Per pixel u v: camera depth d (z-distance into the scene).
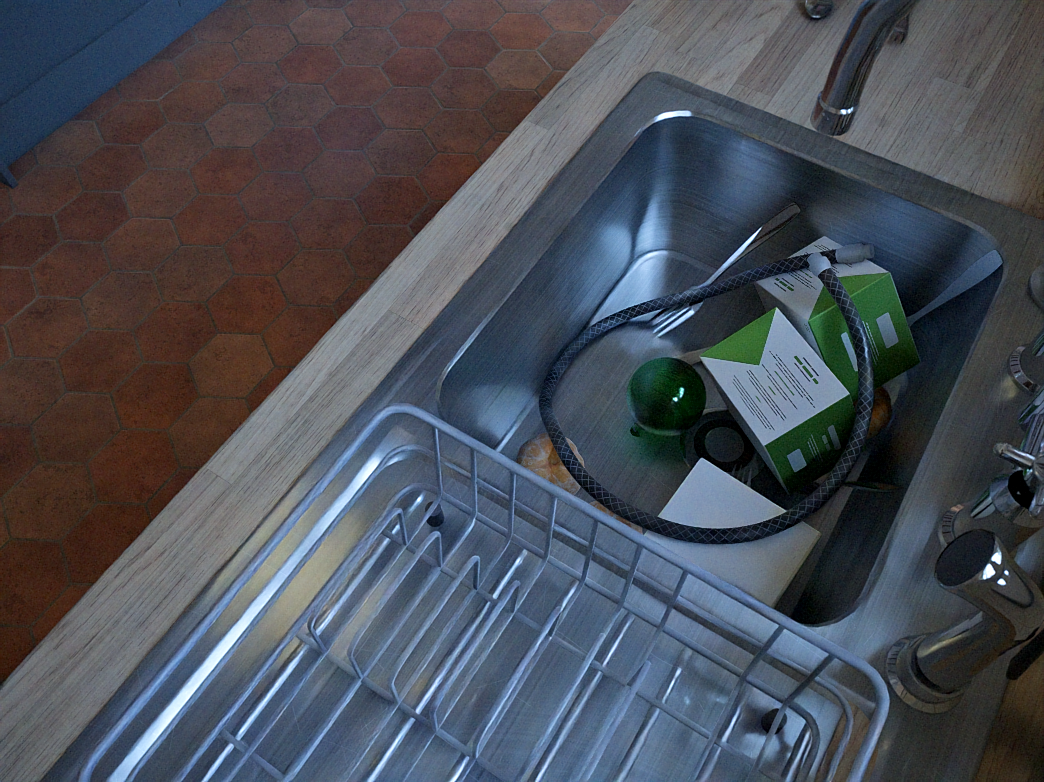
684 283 1.003
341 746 0.567
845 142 0.853
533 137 0.859
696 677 0.589
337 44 2.357
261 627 0.608
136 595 0.617
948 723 0.567
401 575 0.523
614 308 0.985
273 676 0.591
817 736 0.544
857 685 0.580
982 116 0.871
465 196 0.817
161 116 2.210
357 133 2.174
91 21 2.059
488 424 0.846
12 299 1.905
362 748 0.543
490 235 0.792
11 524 1.627
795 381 0.775
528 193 0.819
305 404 0.699
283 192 2.070
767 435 0.761
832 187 0.847
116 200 2.059
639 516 0.743
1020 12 0.958
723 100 0.880
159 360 1.819
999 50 0.925
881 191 0.821
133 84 2.275
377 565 0.632
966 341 0.761
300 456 0.674
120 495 1.657
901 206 0.820
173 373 1.802
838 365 0.820
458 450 0.674
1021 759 0.557
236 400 1.767
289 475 0.666
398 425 0.686
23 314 1.883
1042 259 0.771
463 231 0.795
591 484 0.770
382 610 0.614
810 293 0.825
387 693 0.563
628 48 0.929
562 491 0.522
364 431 0.545
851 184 0.833
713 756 0.560
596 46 0.931
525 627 0.607
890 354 0.827
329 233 2.001
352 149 2.145
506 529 0.619
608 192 0.854
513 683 0.490
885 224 0.844
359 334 0.735
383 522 0.541
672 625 0.608
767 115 0.868
